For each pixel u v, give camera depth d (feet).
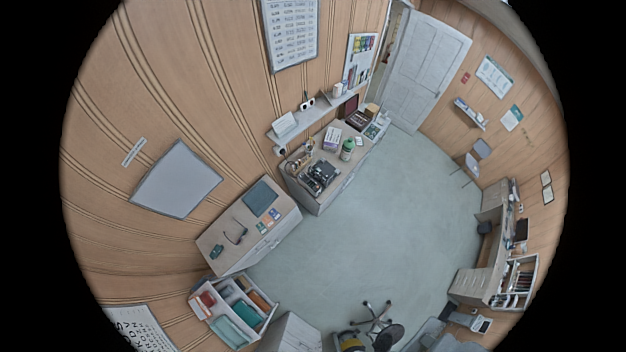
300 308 3.895
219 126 1.760
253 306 2.913
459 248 4.561
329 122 4.524
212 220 2.860
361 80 4.083
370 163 6.892
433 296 3.606
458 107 5.093
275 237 3.792
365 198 6.062
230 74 1.381
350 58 2.851
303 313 3.785
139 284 0.910
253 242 2.696
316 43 1.929
